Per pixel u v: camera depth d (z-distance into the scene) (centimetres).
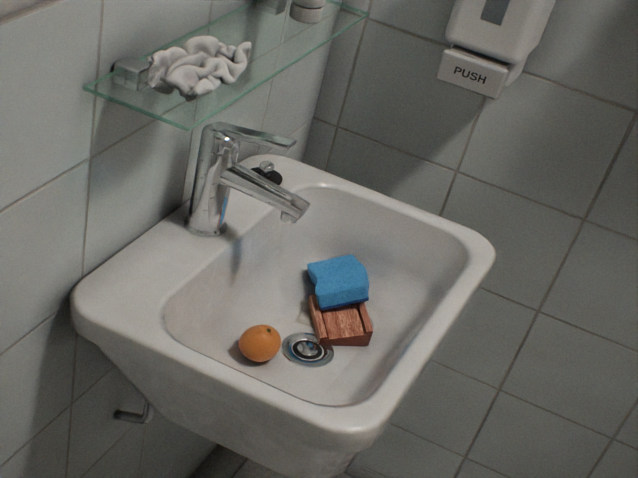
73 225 100.7
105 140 98.5
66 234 100.3
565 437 166.3
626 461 163.3
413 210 131.2
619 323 149.6
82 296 105.0
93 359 121.3
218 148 109.8
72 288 106.4
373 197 132.2
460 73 128.2
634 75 128.5
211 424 105.9
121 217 109.8
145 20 94.5
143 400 144.7
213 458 193.3
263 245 128.0
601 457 165.2
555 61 132.1
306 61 139.5
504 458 175.0
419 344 108.5
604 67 129.6
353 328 125.5
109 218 107.3
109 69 92.8
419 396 176.0
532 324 156.8
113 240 110.7
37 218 93.7
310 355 122.4
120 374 131.6
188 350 101.0
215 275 117.1
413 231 131.3
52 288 103.0
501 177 145.1
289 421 97.3
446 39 128.1
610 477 166.7
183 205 122.5
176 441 169.6
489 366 165.3
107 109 96.0
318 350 123.7
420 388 174.9
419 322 129.5
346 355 124.0
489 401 169.4
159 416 154.9
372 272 135.9
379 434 99.5
